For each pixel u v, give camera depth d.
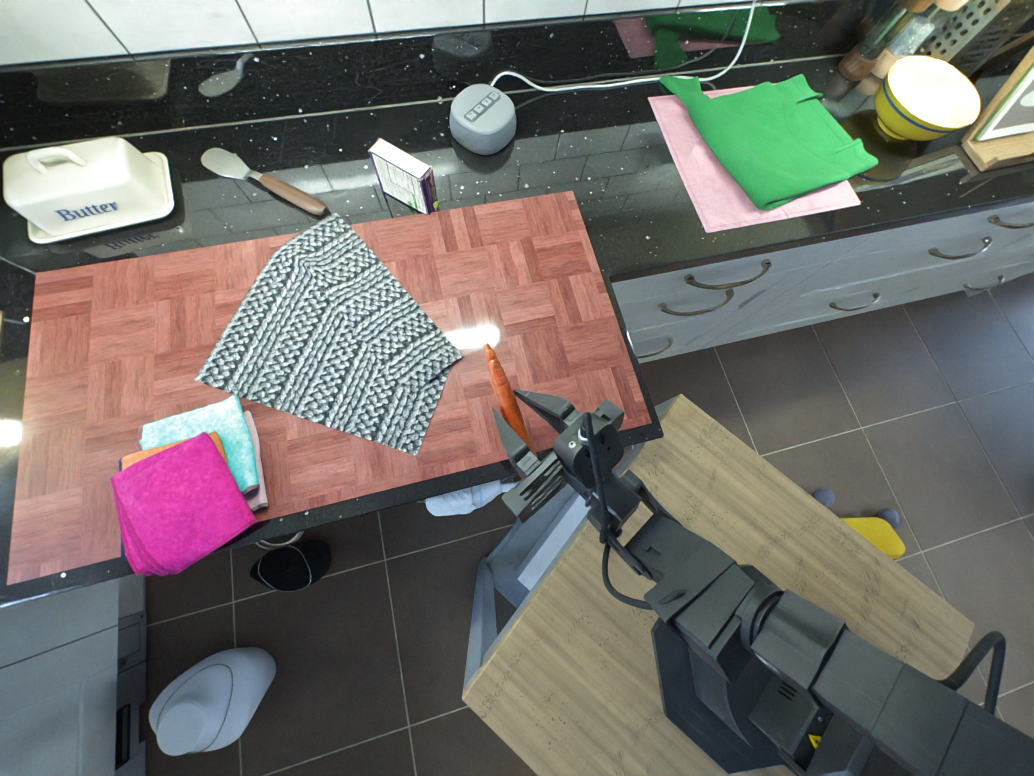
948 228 0.836
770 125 0.691
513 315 0.555
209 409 0.474
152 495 0.428
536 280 0.574
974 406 1.594
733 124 0.674
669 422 0.569
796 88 0.729
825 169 0.666
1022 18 0.679
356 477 0.476
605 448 0.316
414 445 0.491
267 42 0.534
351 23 0.536
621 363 0.547
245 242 0.555
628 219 0.619
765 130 0.685
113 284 0.522
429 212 0.586
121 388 0.484
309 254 0.551
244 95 0.578
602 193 0.630
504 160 0.633
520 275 0.574
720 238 0.623
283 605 1.206
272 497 0.462
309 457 0.479
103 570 0.429
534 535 1.181
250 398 0.492
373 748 1.123
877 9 0.700
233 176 0.581
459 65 0.613
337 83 0.594
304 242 0.560
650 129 0.677
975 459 1.527
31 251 0.527
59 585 0.422
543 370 0.535
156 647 1.151
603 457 0.318
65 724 0.878
